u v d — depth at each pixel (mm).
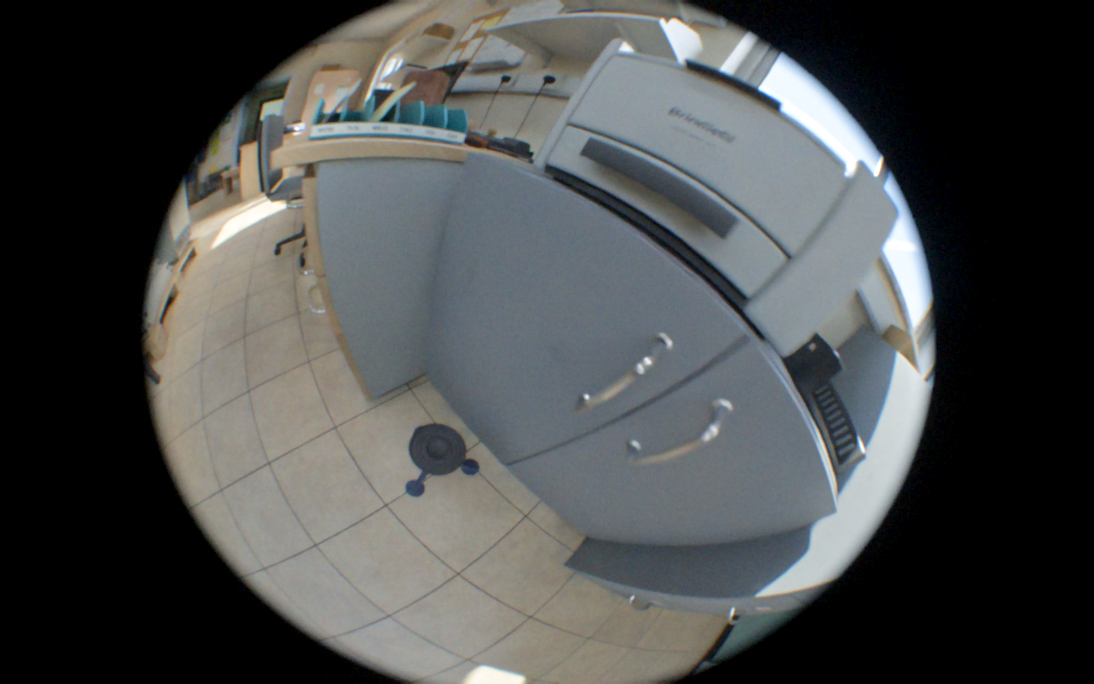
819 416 122
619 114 131
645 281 174
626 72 93
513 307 288
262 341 473
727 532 188
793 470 115
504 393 393
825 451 105
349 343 374
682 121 104
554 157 194
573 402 290
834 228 60
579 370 262
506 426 450
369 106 124
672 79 76
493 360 370
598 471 321
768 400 132
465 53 413
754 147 78
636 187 165
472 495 554
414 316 479
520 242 238
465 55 424
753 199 106
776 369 129
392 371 571
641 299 183
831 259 74
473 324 365
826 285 86
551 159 197
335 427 493
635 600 342
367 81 1056
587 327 231
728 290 162
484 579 366
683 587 168
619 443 267
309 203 147
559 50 273
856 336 198
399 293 392
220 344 320
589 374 254
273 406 397
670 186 129
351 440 497
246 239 593
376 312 380
